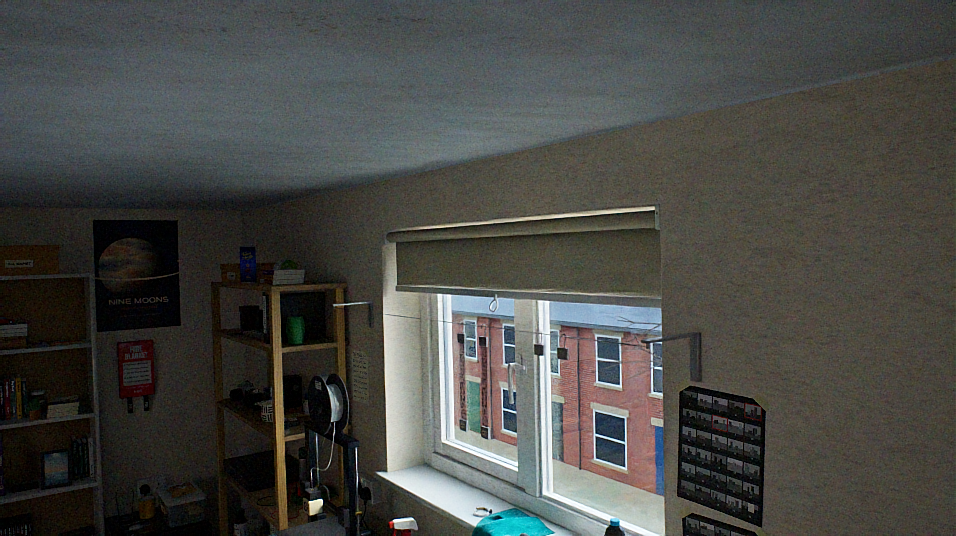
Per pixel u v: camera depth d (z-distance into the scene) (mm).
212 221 3806
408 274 2437
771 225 1242
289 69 1008
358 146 1734
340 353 2712
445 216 2139
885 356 1086
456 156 1957
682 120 1396
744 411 1299
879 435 1097
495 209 1926
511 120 1443
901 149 1057
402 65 1003
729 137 1308
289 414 2930
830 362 1160
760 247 1262
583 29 859
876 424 1100
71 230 3385
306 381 3153
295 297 2765
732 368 1318
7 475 3194
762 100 1248
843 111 1129
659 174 1449
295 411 2996
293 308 2759
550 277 1816
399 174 2357
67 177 2188
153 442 3617
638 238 1563
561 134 1630
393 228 2423
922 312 1040
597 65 1028
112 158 1817
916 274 1045
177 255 3691
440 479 2423
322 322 2842
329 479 2969
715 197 1338
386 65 1001
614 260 1626
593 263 1684
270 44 887
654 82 1141
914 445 1054
